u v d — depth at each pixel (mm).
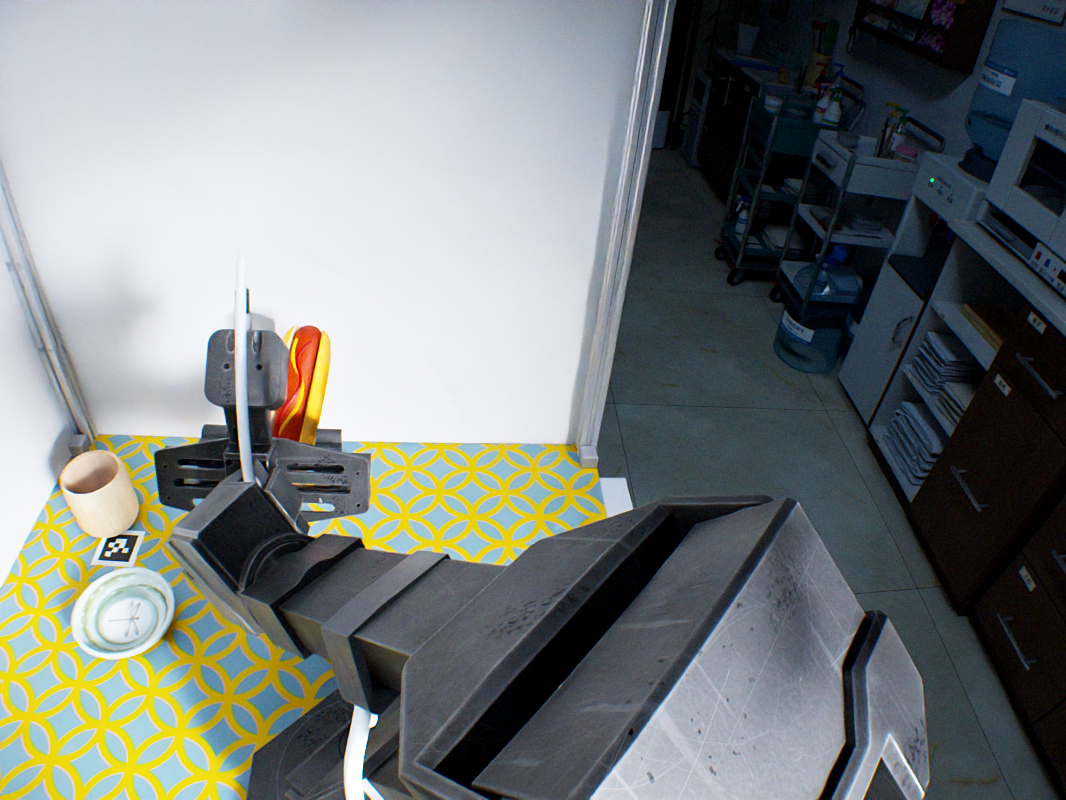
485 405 734
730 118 3605
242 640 545
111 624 526
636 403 2327
